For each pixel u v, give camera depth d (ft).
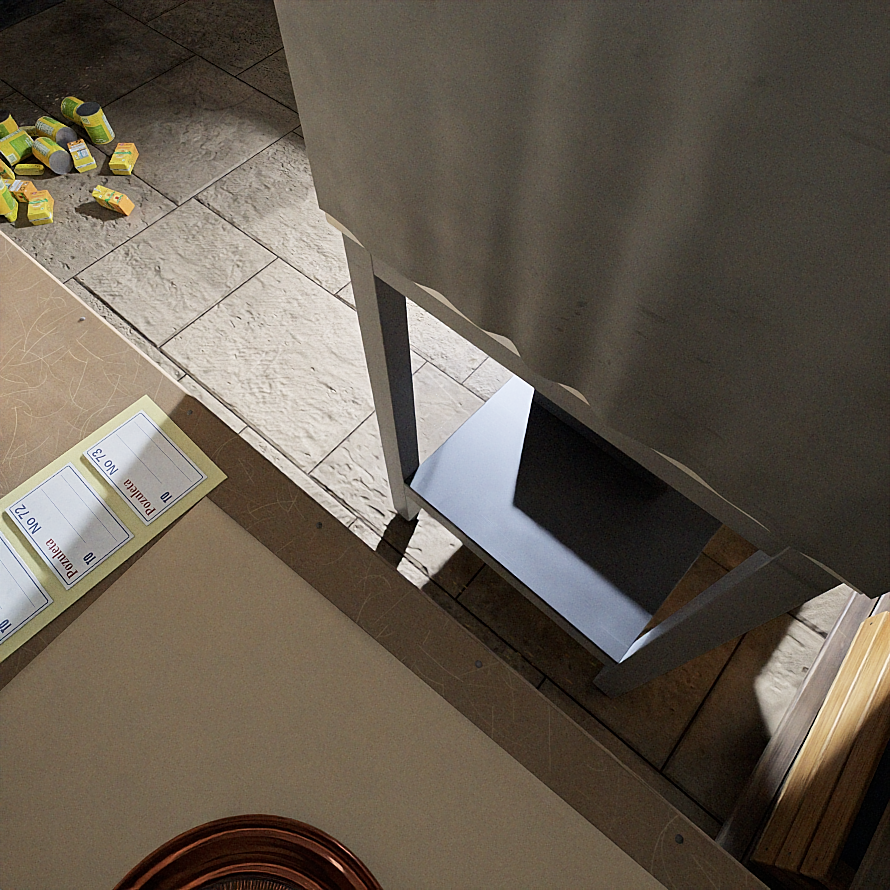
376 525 4.702
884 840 2.283
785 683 4.146
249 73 7.448
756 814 3.509
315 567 1.641
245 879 1.312
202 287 5.846
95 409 1.881
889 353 1.077
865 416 1.200
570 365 1.772
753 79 0.926
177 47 7.719
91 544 1.669
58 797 1.394
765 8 0.856
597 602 3.636
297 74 1.778
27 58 7.634
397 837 1.352
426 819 1.368
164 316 5.684
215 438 1.829
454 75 1.346
